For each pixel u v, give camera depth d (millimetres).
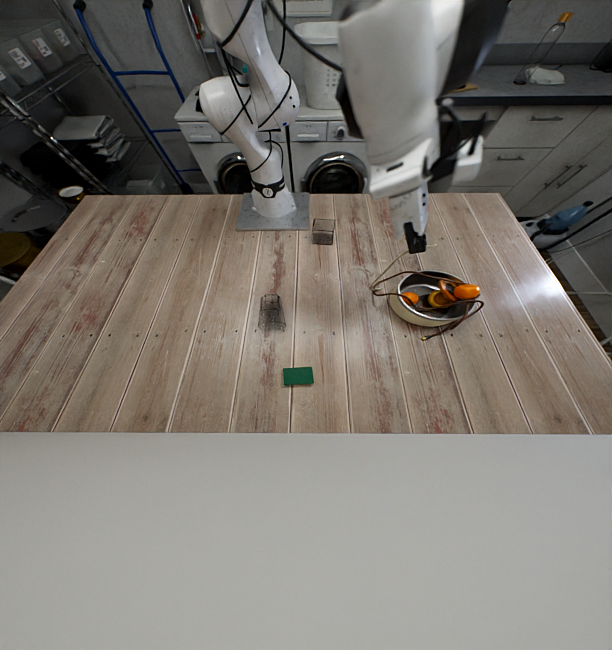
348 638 100
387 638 100
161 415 506
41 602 115
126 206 871
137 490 232
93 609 112
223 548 153
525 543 158
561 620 107
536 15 1049
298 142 1174
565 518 187
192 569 136
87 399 524
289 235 785
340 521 182
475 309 633
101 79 1283
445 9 202
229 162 1250
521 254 732
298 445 394
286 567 137
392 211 326
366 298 654
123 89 1220
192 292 670
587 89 1033
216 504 207
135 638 99
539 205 1644
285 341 590
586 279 1469
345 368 554
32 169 1130
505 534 167
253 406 513
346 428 490
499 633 102
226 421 499
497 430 485
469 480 257
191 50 1167
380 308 637
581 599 118
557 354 567
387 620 107
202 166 1309
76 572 133
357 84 209
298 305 644
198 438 440
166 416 505
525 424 491
